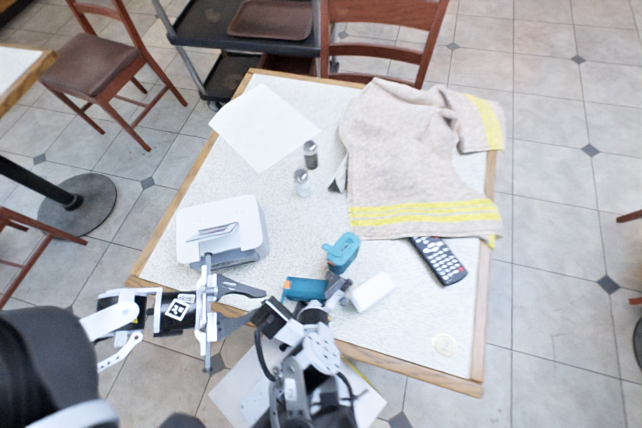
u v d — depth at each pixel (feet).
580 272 4.214
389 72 6.286
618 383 3.606
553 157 5.089
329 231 2.111
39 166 5.757
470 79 6.040
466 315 1.805
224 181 2.363
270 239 2.114
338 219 2.149
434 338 1.757
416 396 3.682
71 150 5.888
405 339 1.768
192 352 4.078
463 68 6.195
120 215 5.139
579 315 3.968
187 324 1.271
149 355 4.097
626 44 6.196
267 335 1.225
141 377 3.980
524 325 3.957
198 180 2.384
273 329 1.215
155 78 6.696
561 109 5.542
